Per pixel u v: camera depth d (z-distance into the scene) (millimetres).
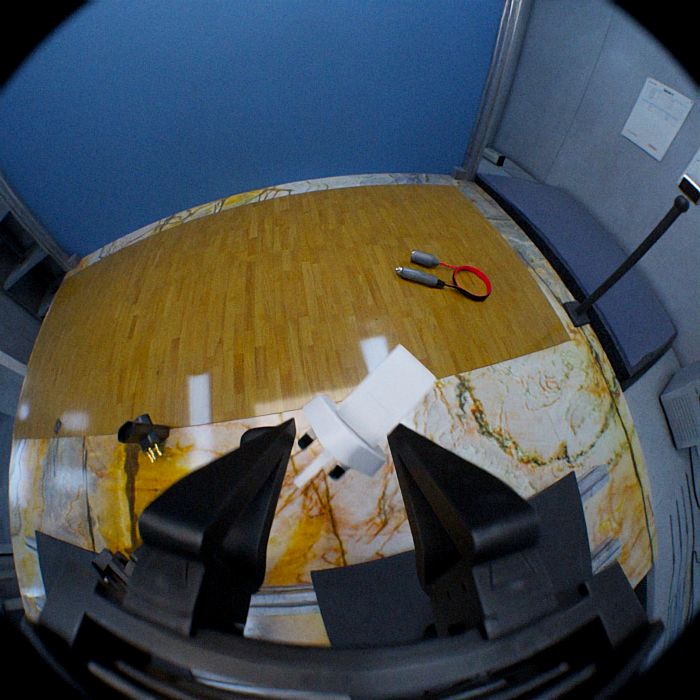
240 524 69
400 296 402
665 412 335
